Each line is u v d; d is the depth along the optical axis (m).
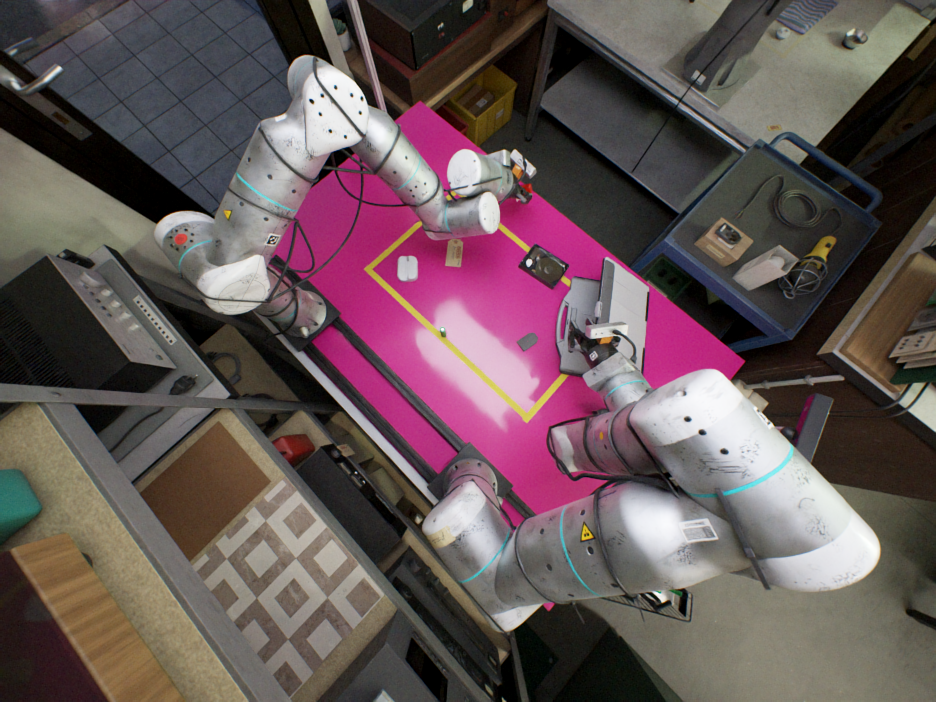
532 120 1.913
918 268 0.822
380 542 0.998
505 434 0.940
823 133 1.209
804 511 0.235
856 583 1.516
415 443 0.934
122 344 0.765
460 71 1.422
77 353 0.754
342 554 0.755
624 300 0.898
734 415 0.258
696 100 1.247
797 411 1.028
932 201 0.927
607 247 1.904
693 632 1.473
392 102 1.399
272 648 0.713
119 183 1.147
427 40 1.199
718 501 0.264
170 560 0.427
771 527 0.242
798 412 0.981
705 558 0.277
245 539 0.762
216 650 0.393
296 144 0.491
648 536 0.294
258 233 0.550
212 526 0.766
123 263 0.970
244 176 0.504
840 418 0.927
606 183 2.002
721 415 0.259
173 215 0.581
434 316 1.020
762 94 1.250
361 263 1.060
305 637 0.718
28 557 0.357
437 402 0.960
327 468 1.046
